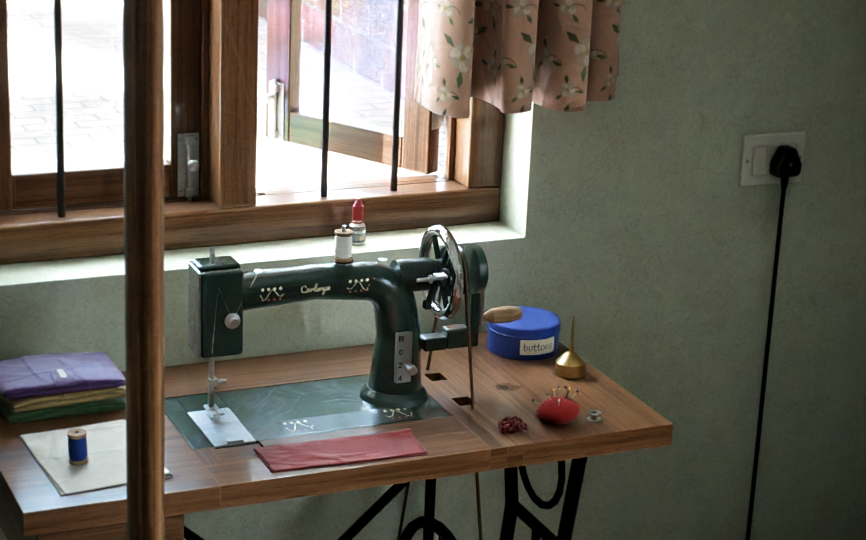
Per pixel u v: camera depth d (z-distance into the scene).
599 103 3.103
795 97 3.247
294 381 2.863
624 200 3.177
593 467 3.317
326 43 3.007
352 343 3.058
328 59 3.015
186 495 2.491
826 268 3.382
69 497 2.457
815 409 3.470
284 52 3.348
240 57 2.937
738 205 3.269
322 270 2.702
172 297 2.914
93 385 2.701
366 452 2.622
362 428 2.705
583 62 2.879
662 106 3.151
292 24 3.329
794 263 3.352
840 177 3.334
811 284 3.380
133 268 1.183
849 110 3.299
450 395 2.834
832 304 3.413
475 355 2.995
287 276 2.681
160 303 1.195
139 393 1.207
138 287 1.185
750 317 3.350
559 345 3.051
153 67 1.145
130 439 1.220
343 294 2.716
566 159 3.110
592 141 3.119
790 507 3.516
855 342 3.459
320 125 3.338
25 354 2.850
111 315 2.884
